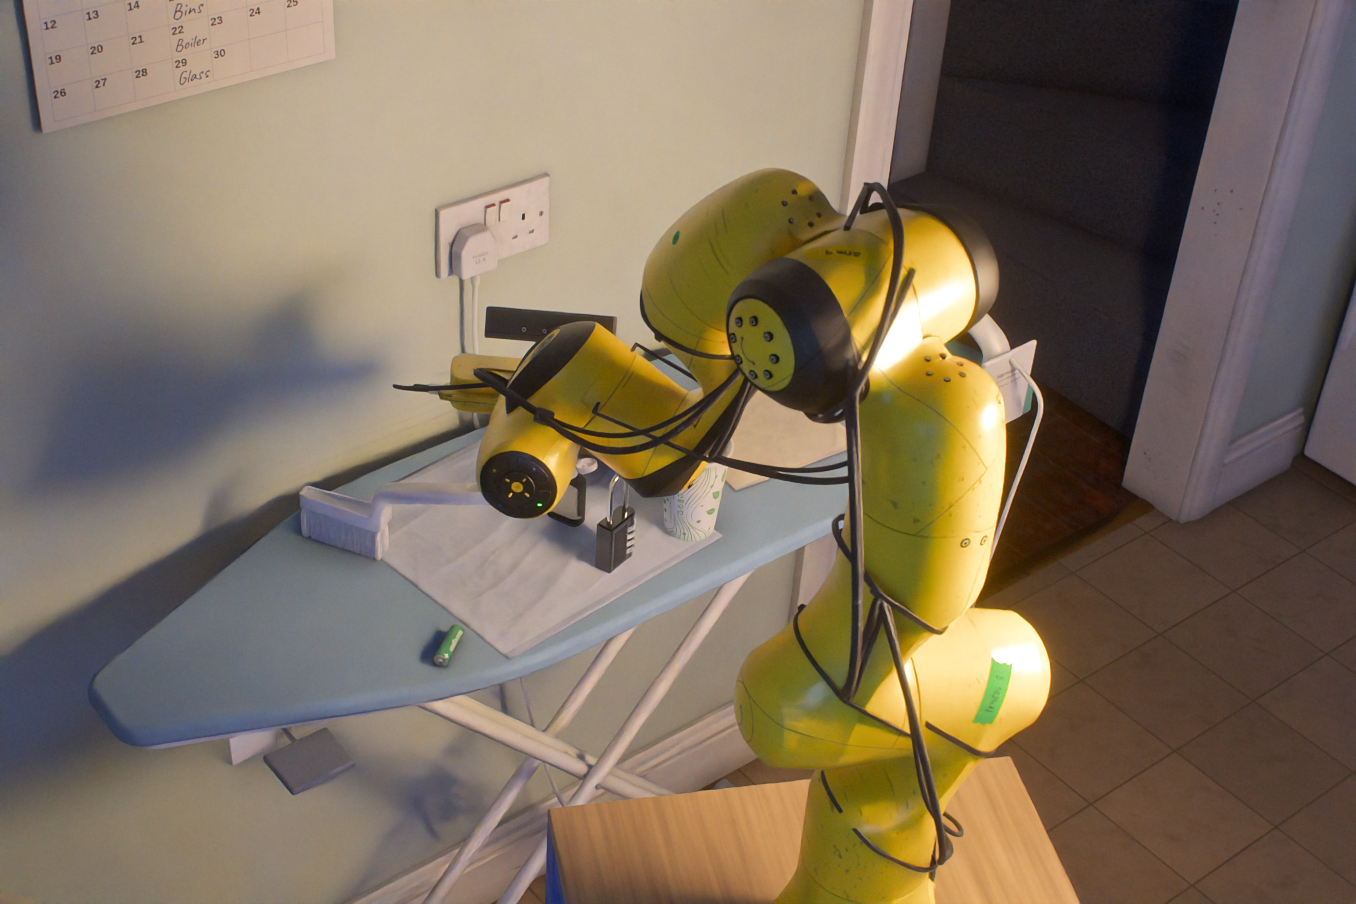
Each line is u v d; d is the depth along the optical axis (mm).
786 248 1429
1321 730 3197
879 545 1416
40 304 1856
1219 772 3106
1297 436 3733
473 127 2083
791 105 2383
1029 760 3103
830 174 2495
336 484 2221
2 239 1796
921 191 4119
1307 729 3197
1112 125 3915
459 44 2015
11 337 1855
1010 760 1967
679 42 2211
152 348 1964
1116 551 3543
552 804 2795
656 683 2327
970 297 1415
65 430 1948
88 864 2277
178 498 2084
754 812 1890
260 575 2009
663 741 2900
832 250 1368
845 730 1488
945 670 1509
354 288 2092
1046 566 3496
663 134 2269
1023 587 3446
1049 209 4050
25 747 2125
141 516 2065
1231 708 3227
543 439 1694
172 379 2000
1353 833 3016
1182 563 3526
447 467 2173
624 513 2032
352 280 2084
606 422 1707
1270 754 3145
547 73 2110
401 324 2160
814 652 1481
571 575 2037
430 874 2689
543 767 2753
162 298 1941
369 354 2153
